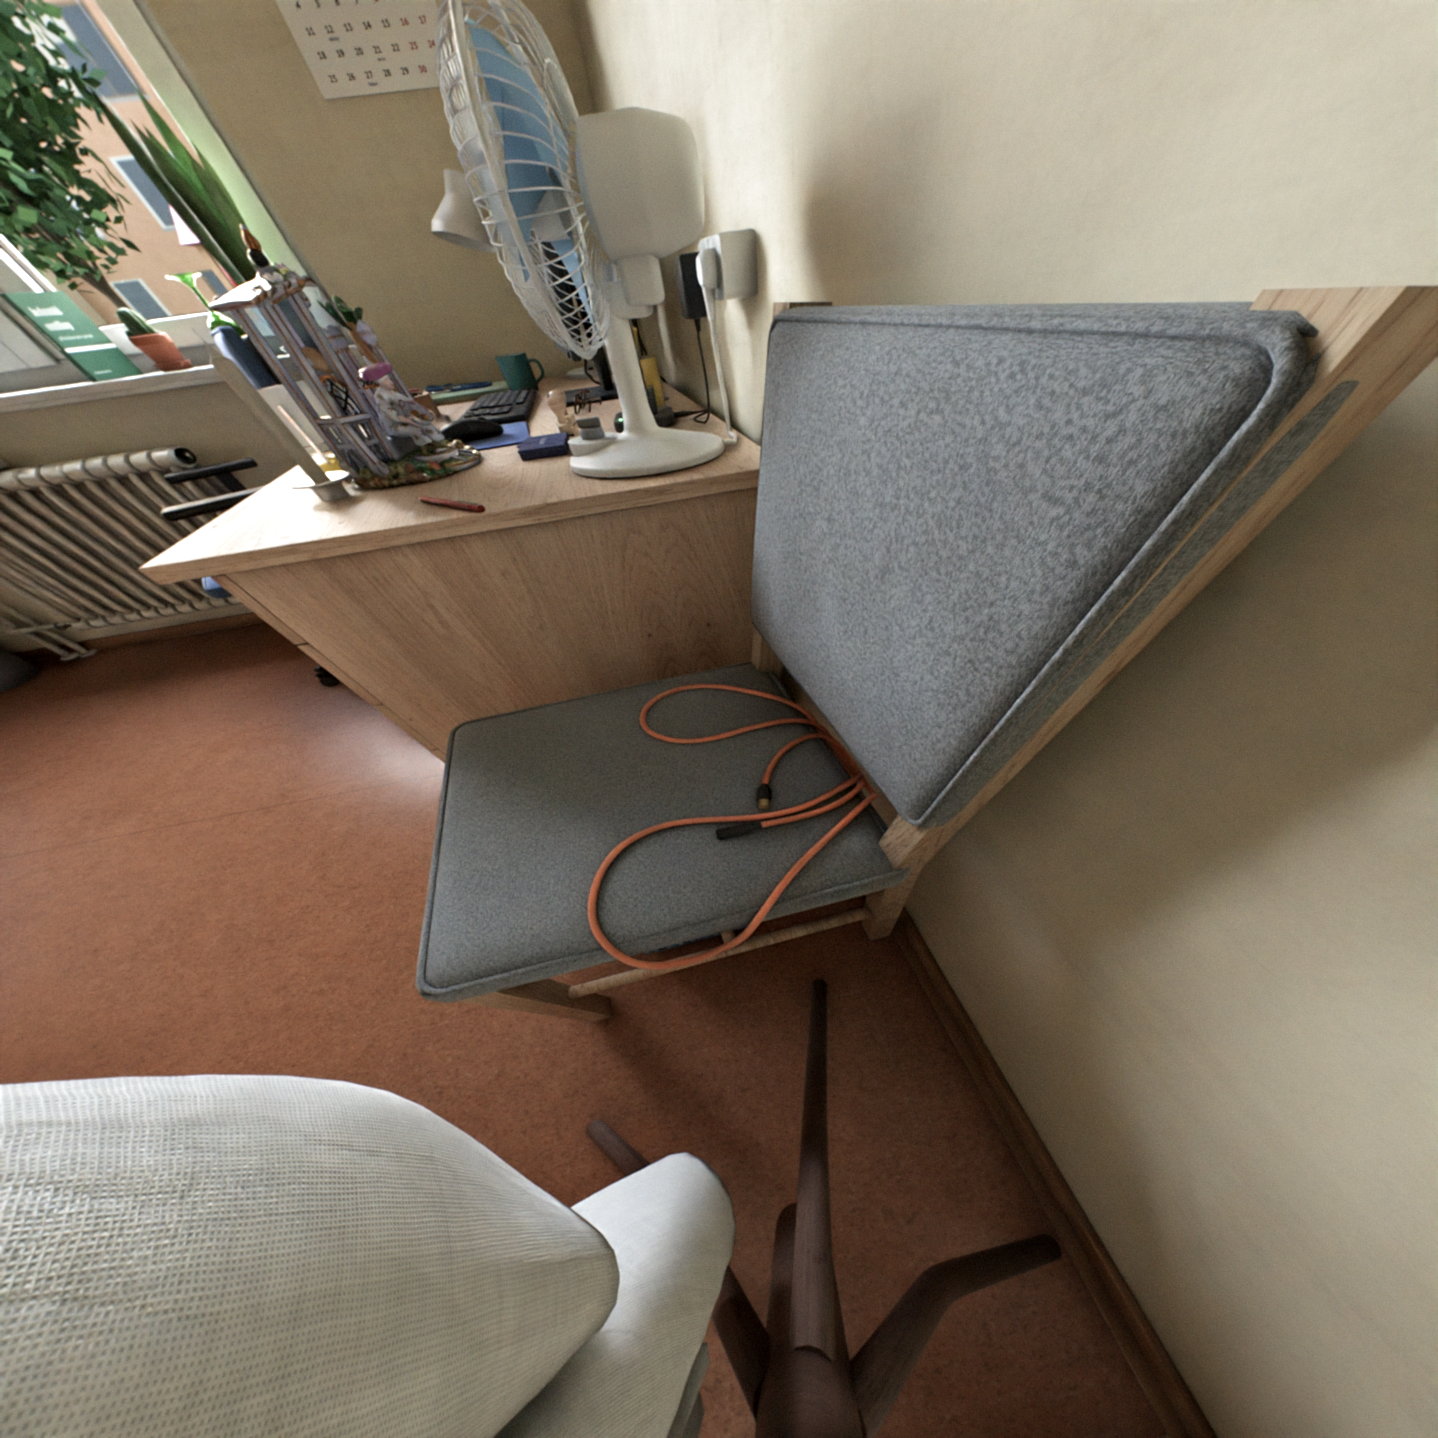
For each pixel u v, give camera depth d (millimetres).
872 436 279
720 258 561
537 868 483
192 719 1531
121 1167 66
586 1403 122
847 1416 209
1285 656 203
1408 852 186
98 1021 856
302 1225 76
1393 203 143
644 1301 167
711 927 433
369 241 1226
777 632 526
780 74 407
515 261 487
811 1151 404
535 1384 101
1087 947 389
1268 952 250
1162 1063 350
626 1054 737
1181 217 190
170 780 1322
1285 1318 317
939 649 280
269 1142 82
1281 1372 336
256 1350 62
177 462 1403
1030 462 198
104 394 1310
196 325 1352
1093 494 180
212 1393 57
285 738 1409
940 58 265
